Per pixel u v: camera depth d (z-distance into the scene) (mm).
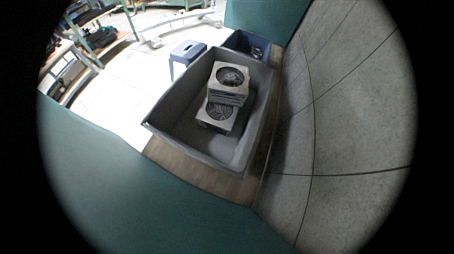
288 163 320
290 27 746
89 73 601
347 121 166
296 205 197
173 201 172
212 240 102
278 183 315
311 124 290
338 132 182
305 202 179
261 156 435
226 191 356
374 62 113
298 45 625
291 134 382
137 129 563
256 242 121
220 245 96
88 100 569
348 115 168
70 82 503
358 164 110
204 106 405
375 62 110
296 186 234
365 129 119
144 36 799
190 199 222
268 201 307
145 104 646
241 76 417
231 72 422
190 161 389
